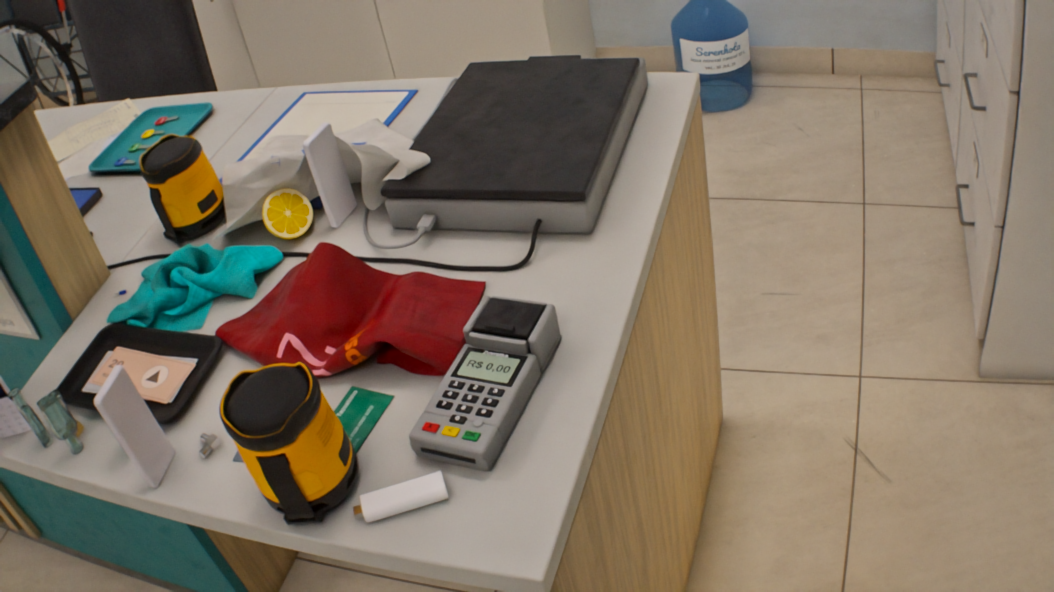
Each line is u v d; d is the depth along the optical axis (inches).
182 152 46.94
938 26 96.24
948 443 64.06
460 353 36.57
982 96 65.38
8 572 68.94
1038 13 48.79
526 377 35.10
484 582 30.22
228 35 110.34
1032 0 48.42
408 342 36.79
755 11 107.37
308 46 108.26
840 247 83.87
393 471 33.90
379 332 37.17
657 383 45.03
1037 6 48.53
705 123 104.75
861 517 60.97
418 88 58.18
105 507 57.98
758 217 89.58
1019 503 58.22
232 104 62.31
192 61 86.20
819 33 106.56
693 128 52.03
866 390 69.97
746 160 97.56
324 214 48.58
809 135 99.32
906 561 57.23
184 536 56.18
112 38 87.36
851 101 103.50
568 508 31.45
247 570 61.01
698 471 60.25
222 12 108.26
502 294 40.81
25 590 67.17
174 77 87.88
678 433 51.70
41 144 42.42
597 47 116.74
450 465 33.68
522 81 50.99
